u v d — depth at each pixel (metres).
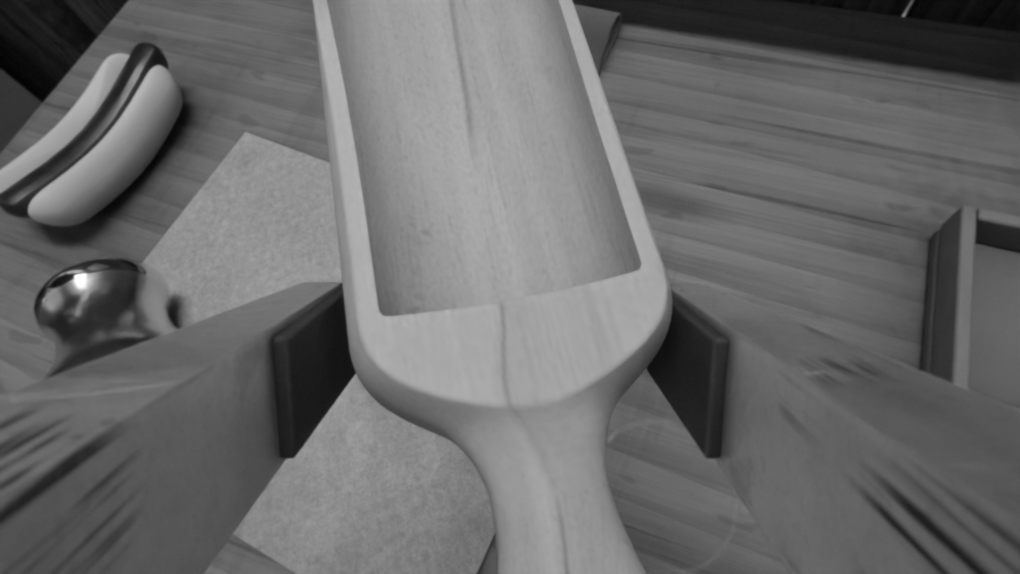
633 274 0.081
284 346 0.070
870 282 0.324
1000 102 0.364
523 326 0.078
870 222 0.339
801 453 0.053
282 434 0.072
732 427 0.070
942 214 0.336
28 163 0.382
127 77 0.403
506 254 0.120
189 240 0.387
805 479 0.053
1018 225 0.293
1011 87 0.367
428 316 0.078
